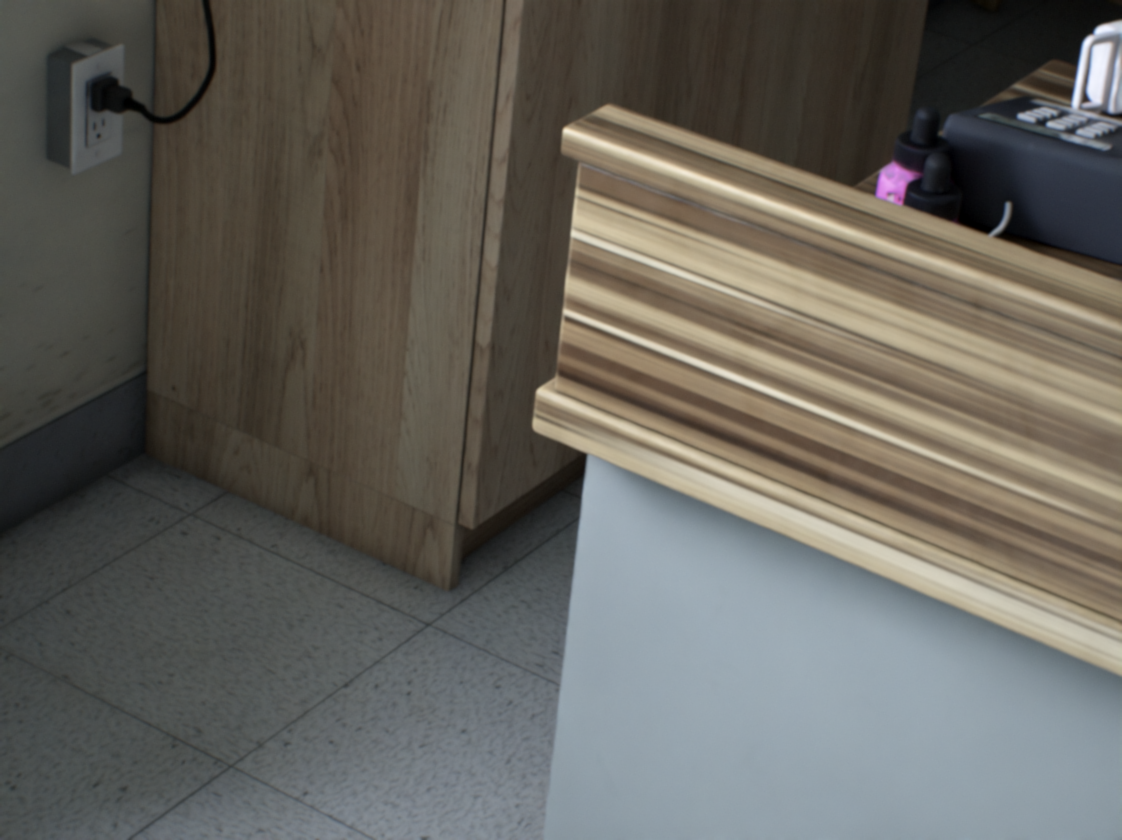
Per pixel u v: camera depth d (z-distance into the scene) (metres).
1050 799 1.594
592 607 1.735
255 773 2.543
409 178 2.655
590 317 1.610
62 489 2.907
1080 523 1.477
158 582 2.797
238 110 2.746
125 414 2.954
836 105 3.163
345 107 2.667
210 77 2.656
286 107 2.709
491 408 2.726
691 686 1.714
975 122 1.876
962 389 1.487
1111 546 1.471
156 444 2.992
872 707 1.641
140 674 2.659
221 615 2.757
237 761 2.556
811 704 1.666
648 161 1.542
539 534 2.942
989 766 1.609
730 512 1.602
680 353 1.584
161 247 2.877
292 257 2.779
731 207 1.522
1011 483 1.492
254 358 2.861
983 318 1.463
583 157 1.565
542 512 2.981
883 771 1.654
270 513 2.928
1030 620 1.513
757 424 1.572
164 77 2.785
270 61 2.699
